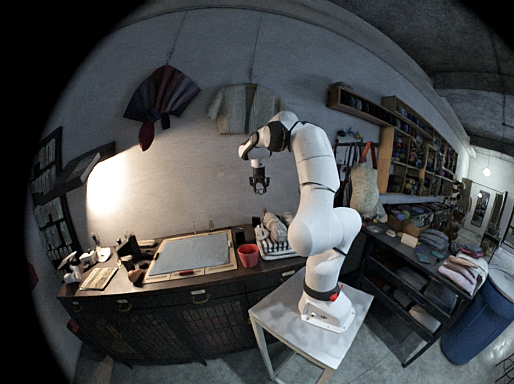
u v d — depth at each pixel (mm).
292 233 383
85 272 433
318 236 370
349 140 1492
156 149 795
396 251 1135
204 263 795
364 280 1490
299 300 628
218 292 739
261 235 932
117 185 705
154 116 611
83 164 330
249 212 1360
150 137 679
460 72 814
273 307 585
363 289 2091
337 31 818
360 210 985
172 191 985
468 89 867
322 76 1075
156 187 905
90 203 577
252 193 1305
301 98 1116
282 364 1048
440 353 1042
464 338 836
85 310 317
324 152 386
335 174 406
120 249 619
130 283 537
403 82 1425
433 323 906
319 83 1102
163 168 882
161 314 617
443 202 3504
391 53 976
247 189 1272
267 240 891
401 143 1659
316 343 454
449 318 712
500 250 3151
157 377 690
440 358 989
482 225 4159
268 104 972
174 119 770
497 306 584
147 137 662
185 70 612
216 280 705
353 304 613
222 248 951
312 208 388
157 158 827
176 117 771
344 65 1080
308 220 375
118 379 418
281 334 479
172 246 904
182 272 679
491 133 1827
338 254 474
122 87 382
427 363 990
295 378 1029
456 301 883
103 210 681
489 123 1523
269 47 774
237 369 1036
